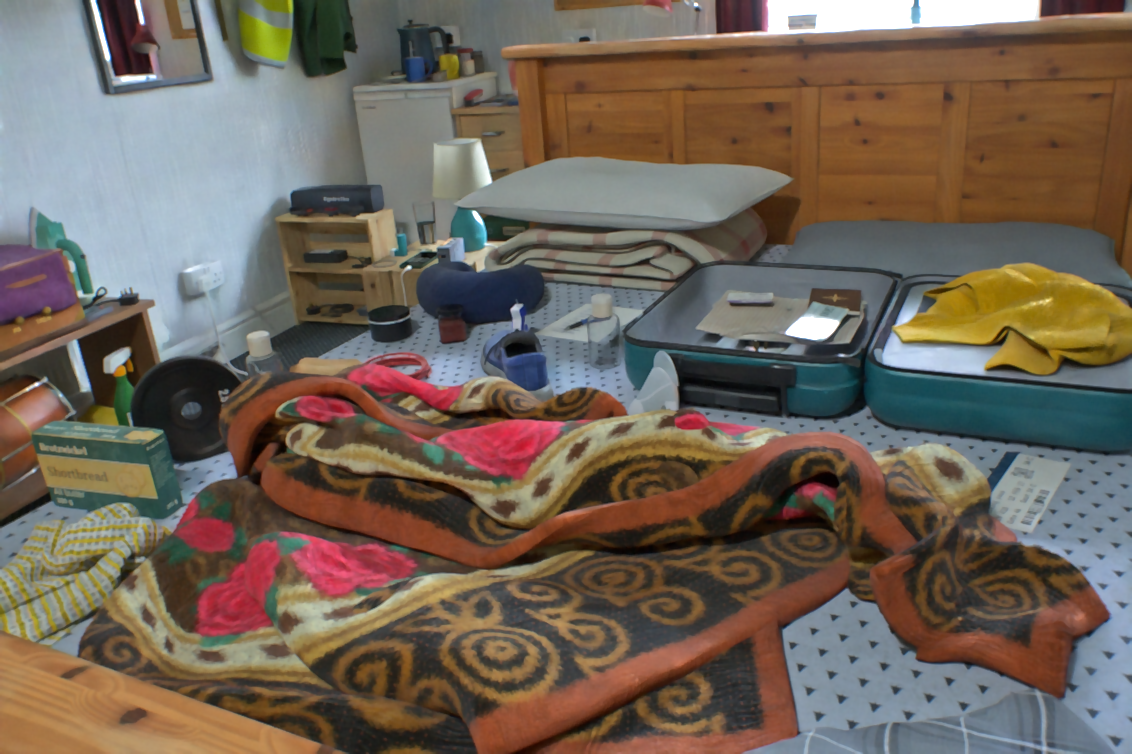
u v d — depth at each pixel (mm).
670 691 872
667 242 2064
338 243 3593
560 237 2148
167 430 1406
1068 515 1122
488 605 927
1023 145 2117
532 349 1721
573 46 2427
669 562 1053
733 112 2378
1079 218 2123
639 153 2532
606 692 835
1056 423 1234
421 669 830
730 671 886
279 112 3469
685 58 2371
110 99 2754
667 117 2451
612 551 1081
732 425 1187
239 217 3309
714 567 1036
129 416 2555
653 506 1047
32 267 2199
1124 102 1994
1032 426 1250
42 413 2325
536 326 1923
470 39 4101
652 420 1157
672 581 1021
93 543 1128
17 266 2166
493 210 2206
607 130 2548
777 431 1168
